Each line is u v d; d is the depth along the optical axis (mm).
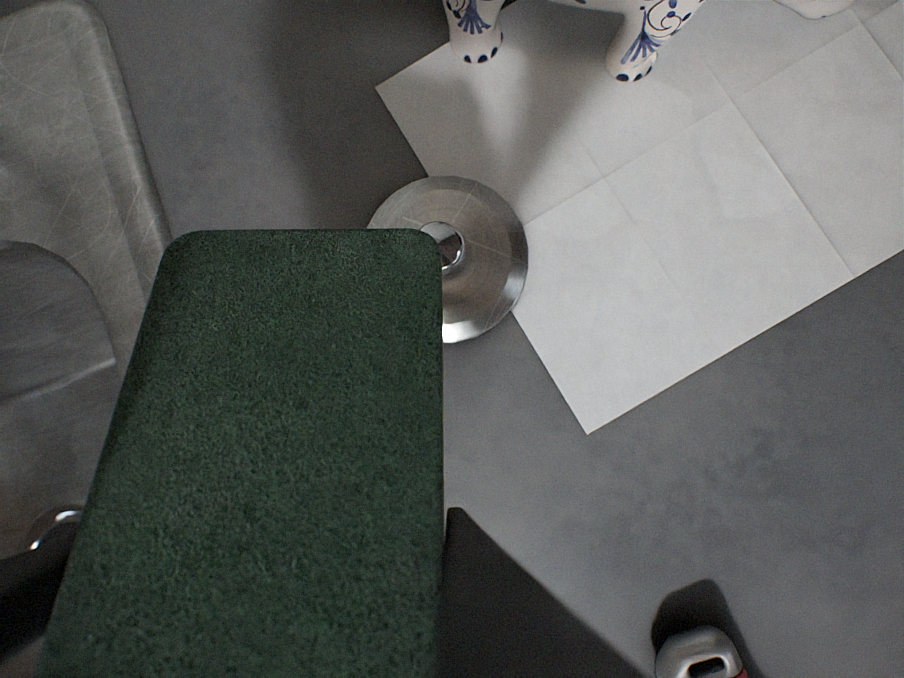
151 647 79
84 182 215
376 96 211
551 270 200
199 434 95
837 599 184
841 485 187
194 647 79
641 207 199
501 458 196
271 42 216
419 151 207
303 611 81
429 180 200
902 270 191
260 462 92
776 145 197
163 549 85
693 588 188
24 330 306
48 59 221
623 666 53
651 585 189
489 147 205
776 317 192
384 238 116
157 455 93
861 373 189
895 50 196
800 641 184
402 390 99
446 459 198
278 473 91
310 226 209
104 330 348
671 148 200
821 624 184
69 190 215
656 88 202
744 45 201
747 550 187
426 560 85
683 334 194
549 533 193
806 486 188
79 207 214
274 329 105
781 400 191
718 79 201
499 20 209
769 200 196
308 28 216
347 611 81
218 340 104
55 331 323
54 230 215
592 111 203
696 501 190
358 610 81
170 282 110
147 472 91
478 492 196
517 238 195
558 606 65
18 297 266
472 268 194
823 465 188
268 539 86
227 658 78
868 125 195
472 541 87
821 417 189
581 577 191
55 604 82
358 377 100
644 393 194
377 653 79
